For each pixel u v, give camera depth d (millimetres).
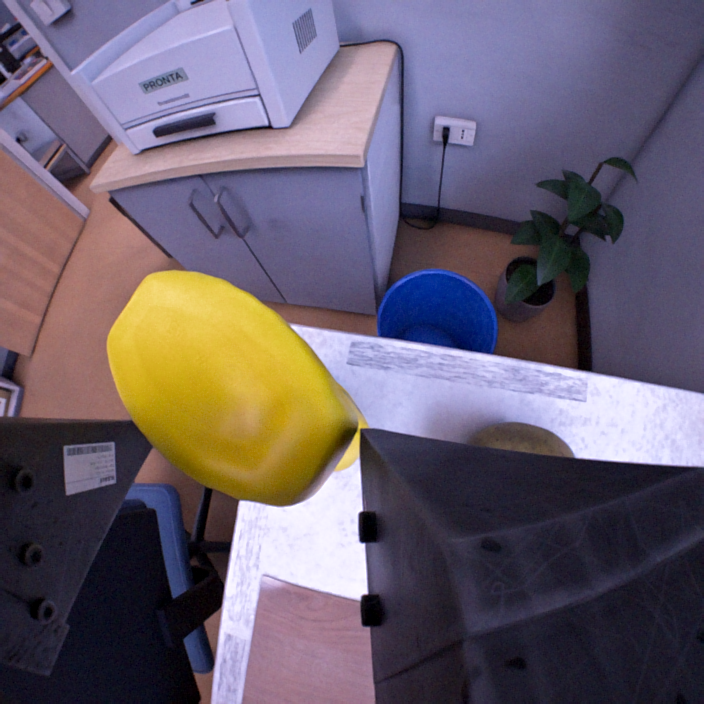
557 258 579
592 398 238
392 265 1136
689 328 430
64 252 1440
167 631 311
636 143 535
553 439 182
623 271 704
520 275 750
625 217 675
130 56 296
